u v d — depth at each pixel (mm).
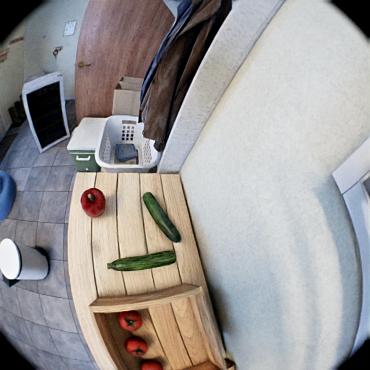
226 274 333
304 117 153
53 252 682
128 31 585
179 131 436
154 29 650
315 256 135
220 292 346
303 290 134
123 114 901
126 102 822
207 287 413
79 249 297
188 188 558
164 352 201
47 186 908
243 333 221
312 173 154
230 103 319
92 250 324
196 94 327
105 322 194
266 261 226
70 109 1546
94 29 410
